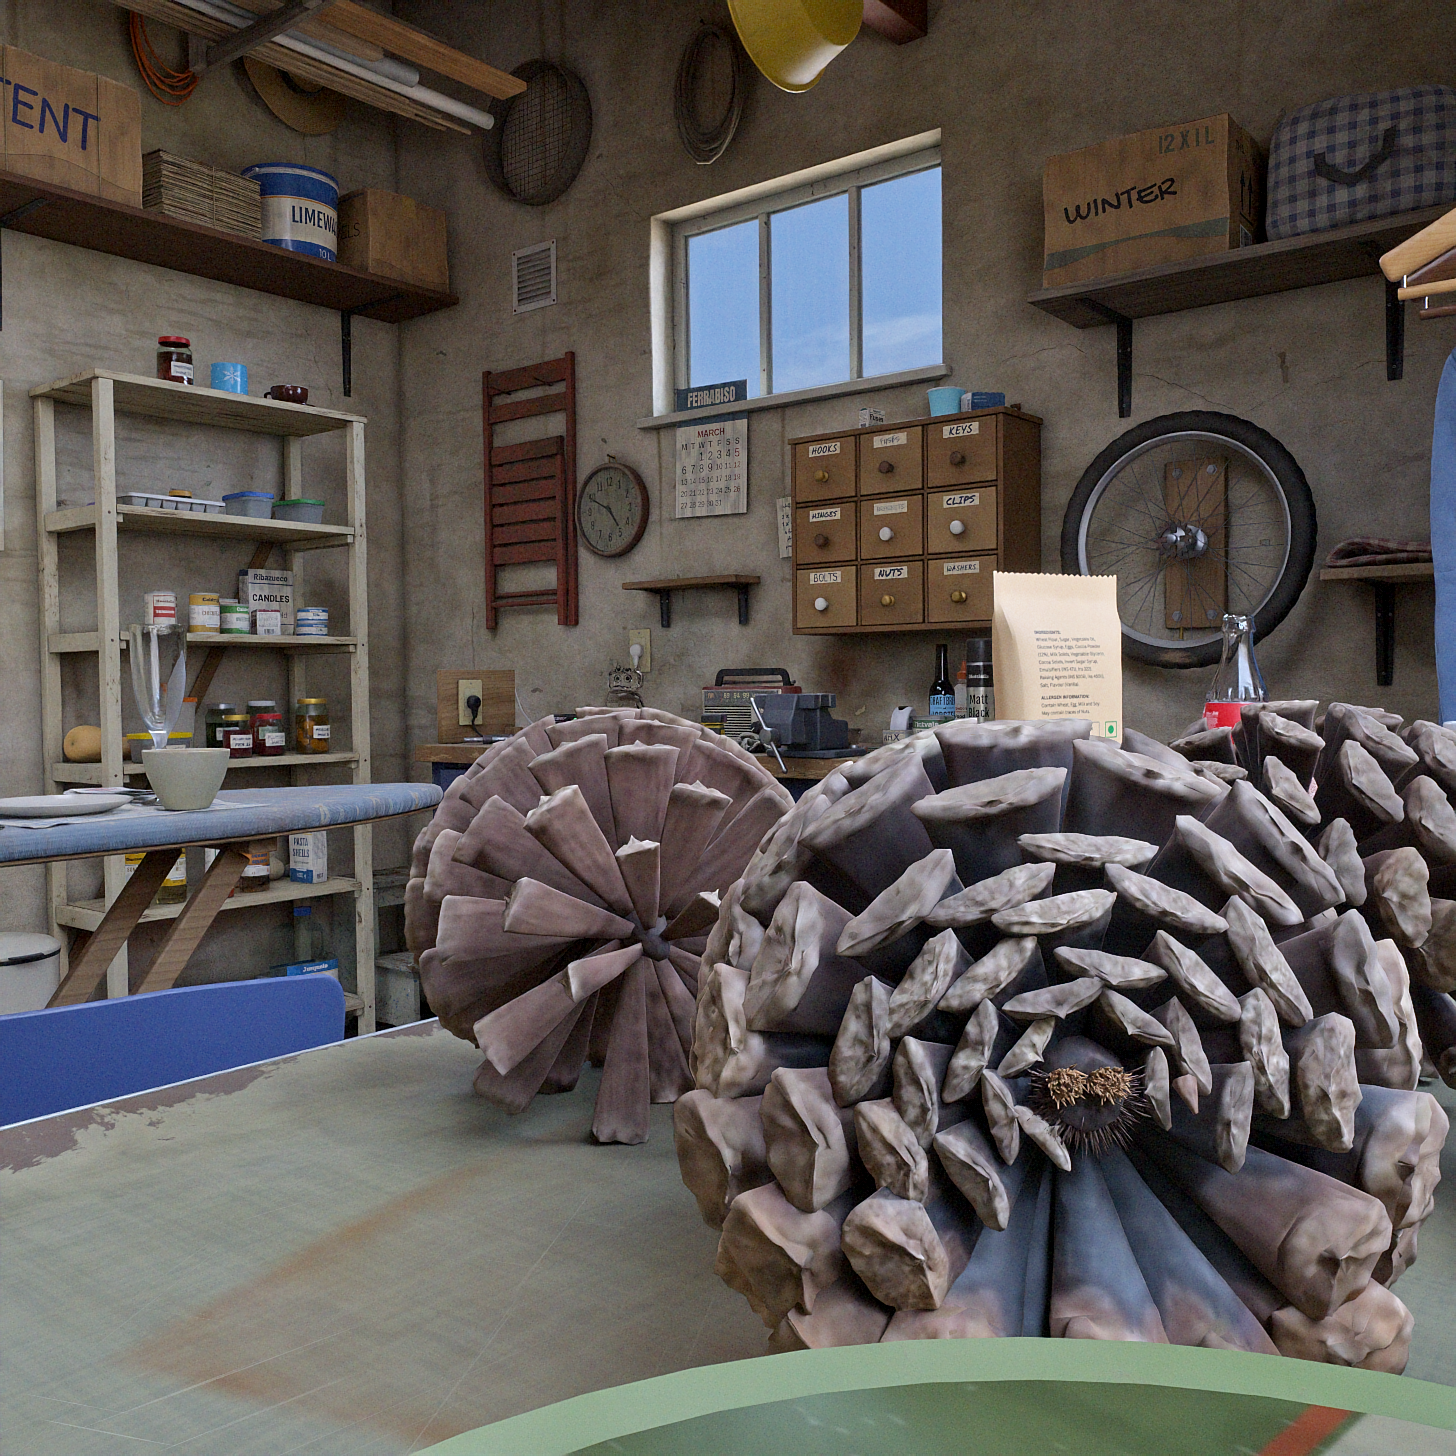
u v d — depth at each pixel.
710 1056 0.220
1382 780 0.357
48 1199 0.333
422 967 0.381
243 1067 0.447
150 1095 0.417
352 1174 0.348
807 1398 0.114
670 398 3.697
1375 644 2.509
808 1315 0.204
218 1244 0.305
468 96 4.065
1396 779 0.370
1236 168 2.465
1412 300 1.367
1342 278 2.510
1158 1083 0.202
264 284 3.860
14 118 3.088
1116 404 2.811
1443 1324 0.261
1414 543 2.297
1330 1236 0.199
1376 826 0.356
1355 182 2.279
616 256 3.700
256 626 3.655
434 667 4.253
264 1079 0.433
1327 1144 0.204
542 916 0.337
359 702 3.790
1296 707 0.394
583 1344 0.257
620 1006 0.372
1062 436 2.890
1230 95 2.644
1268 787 0.370
